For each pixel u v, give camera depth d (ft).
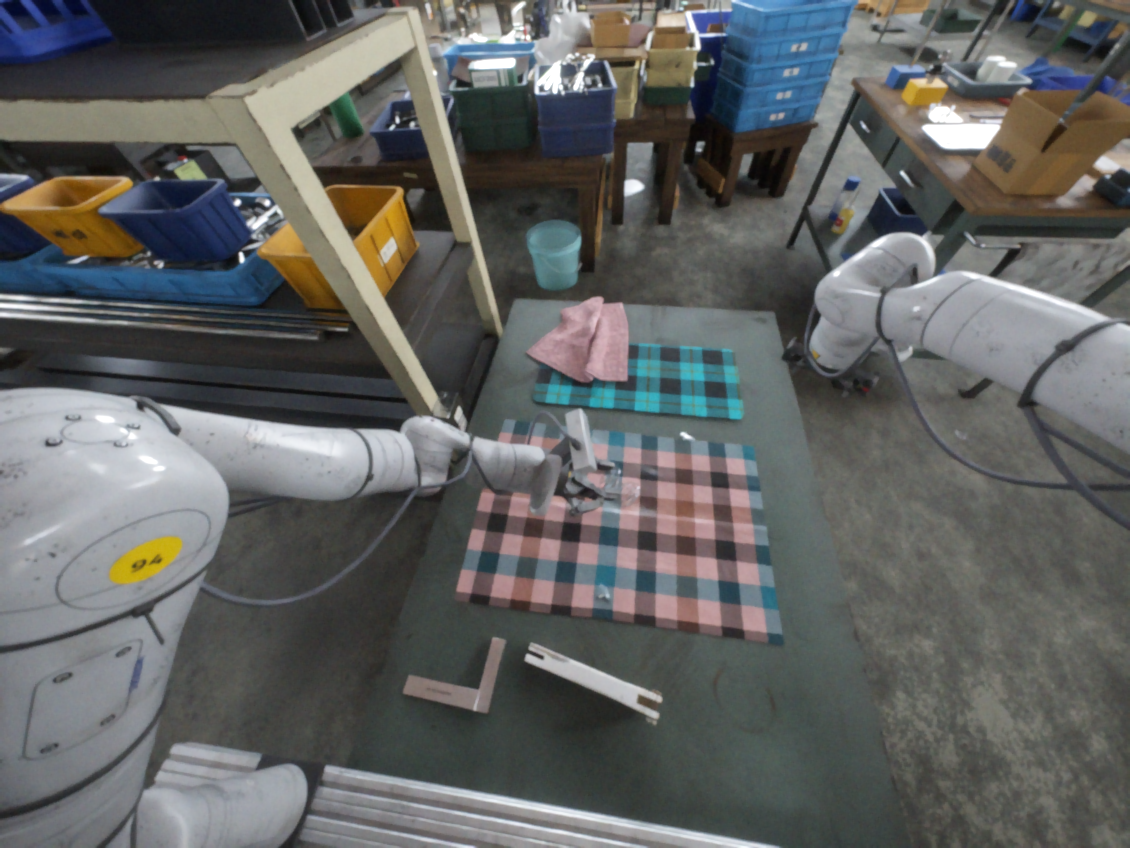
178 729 3.711
